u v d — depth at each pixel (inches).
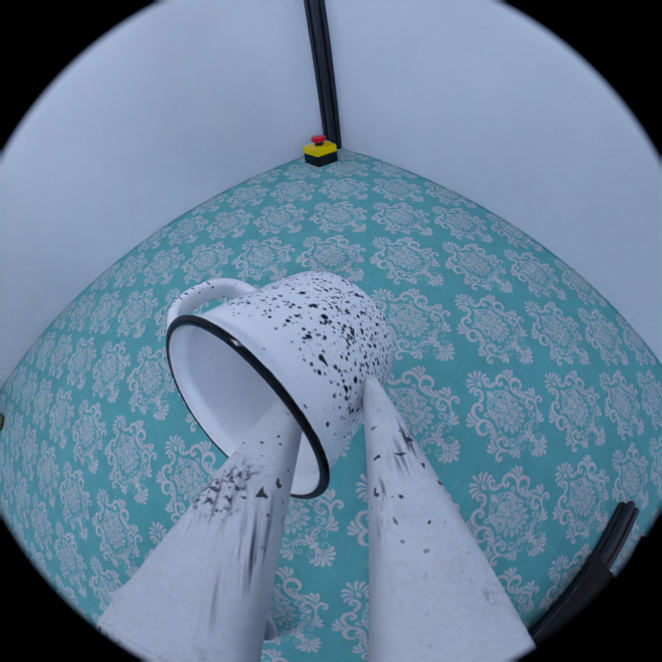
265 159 24.28
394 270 14.97
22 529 6.27
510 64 7.59
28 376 14.42
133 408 11.93
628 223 7.89
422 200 18.98
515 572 5.91
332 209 19.16
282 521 2.00
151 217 20.61
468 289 13.71
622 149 5.52
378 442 2.47
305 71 18.21
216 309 3.53
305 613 6.35
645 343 9.64
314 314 3.69
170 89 12.85
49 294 16.29
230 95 16.61
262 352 2.78
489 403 10.25
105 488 9.35
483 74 9.66
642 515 4.43
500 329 12.12
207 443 10.71
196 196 22.47
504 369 10.96
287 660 4.83
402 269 14.95
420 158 20.01
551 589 4.71
